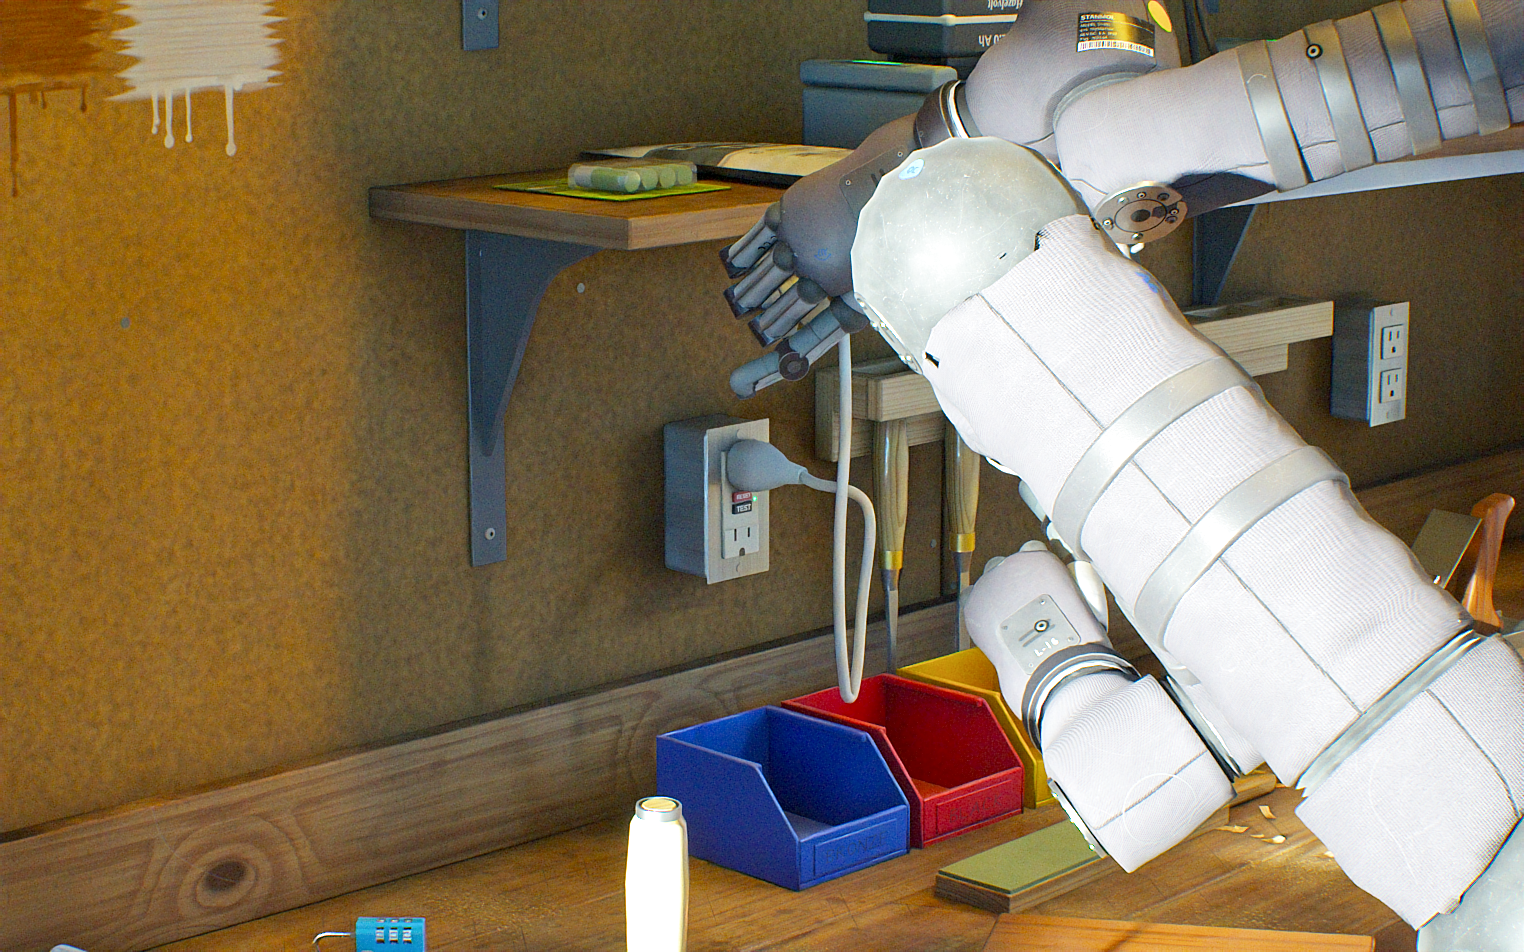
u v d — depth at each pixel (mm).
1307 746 1022
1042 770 1965
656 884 1183
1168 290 2333
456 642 1859
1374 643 1012
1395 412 2515
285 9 1694
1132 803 1370
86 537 1650
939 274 1107
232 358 1705
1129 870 1394
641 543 1962
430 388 1815
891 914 1767
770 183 1760
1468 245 2656
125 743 1688
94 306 1631
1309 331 2369
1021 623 1525
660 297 1941
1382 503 2574
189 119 1658
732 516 1948
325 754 1792
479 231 1686
